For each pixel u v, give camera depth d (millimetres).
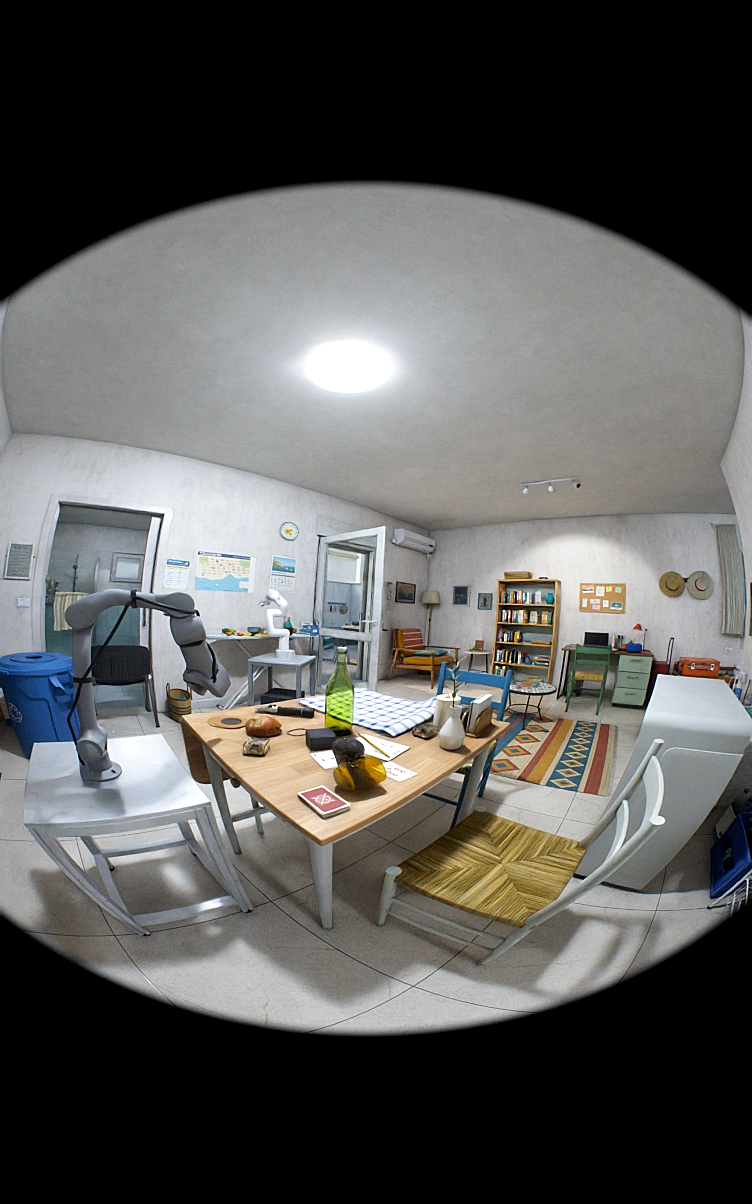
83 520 3399
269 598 2626
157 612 2304
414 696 3512
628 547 3038
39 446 1283
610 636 3200
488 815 716
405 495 3478
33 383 637
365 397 1586
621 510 2927
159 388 1230
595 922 261
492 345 949
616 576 3166
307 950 320
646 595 2889
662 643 2711
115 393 1136
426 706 1074
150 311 520
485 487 3004
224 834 926
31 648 1499
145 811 392
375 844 974
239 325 814
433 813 1222
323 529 3516
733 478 1074
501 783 1480
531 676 3877
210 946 249
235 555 2815
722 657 2096
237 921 413
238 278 457
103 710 2027
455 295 615
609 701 2914
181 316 637
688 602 2488
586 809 1045
